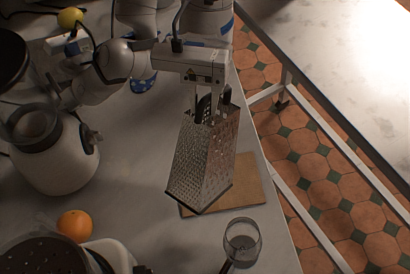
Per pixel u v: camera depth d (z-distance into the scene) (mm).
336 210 1810
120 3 714
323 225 1781
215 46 527
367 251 1715
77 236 832
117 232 890
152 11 728
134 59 726
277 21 1119
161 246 869
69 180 893
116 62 712
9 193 953
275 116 2068
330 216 1798
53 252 624
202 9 539
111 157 982
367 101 974
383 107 963
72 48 854
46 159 830
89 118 1041
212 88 630
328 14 1119
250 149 968
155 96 1061
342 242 1740
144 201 921
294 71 1066
